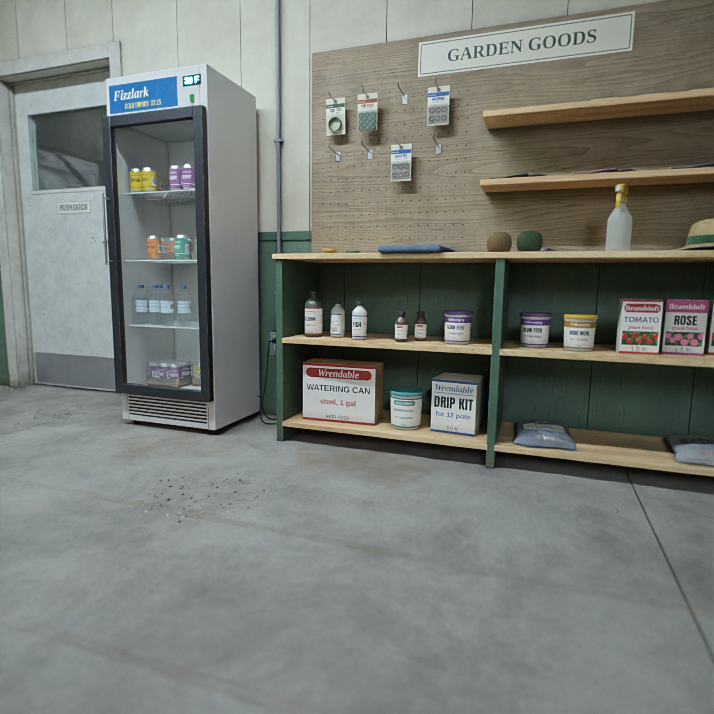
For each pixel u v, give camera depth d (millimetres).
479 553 1448
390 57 2442
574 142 2224
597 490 1911
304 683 968
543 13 2232
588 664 1027
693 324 1938
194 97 2321
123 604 1198
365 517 1663
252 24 2692
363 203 2576
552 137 2251
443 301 2536
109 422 2740
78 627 1116
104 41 3017
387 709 912
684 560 1426
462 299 2504
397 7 2435
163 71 2358
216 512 1684
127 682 965
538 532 1577
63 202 3413
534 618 1168
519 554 1446
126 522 1606
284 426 2453
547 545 1498
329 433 2593
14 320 3550
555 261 2204
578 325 2002
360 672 998
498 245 2076
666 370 2245
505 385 2486
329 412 2432
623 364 2299
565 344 2058
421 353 2607
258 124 2752
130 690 946
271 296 2856
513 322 2437
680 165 2105
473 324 2501
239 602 1211
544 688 964
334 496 1824
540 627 1137
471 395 2210
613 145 2176
